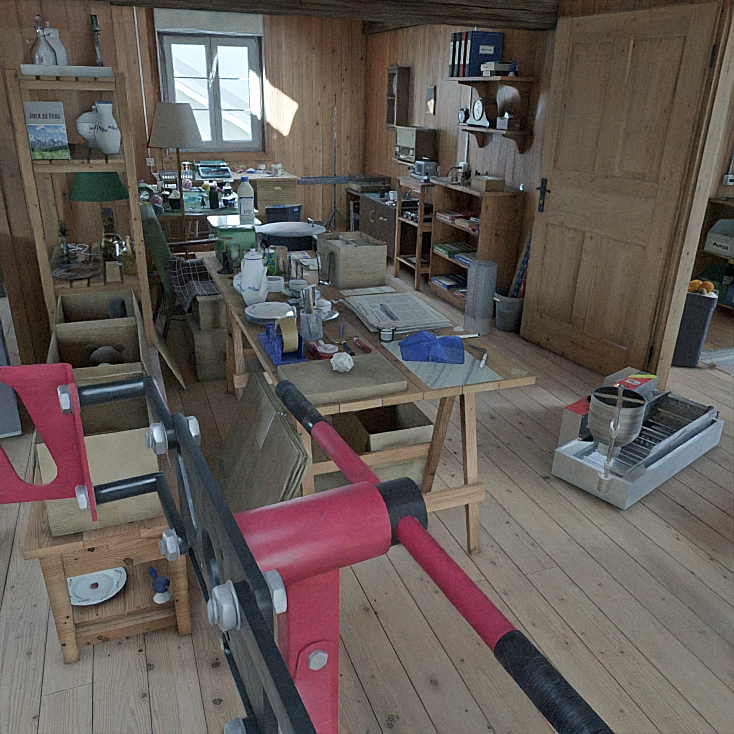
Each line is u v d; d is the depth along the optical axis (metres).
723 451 3.189
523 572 2.351
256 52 6.766
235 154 7.036
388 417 3.152
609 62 3.594
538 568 2.372
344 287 2.959
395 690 1.876
